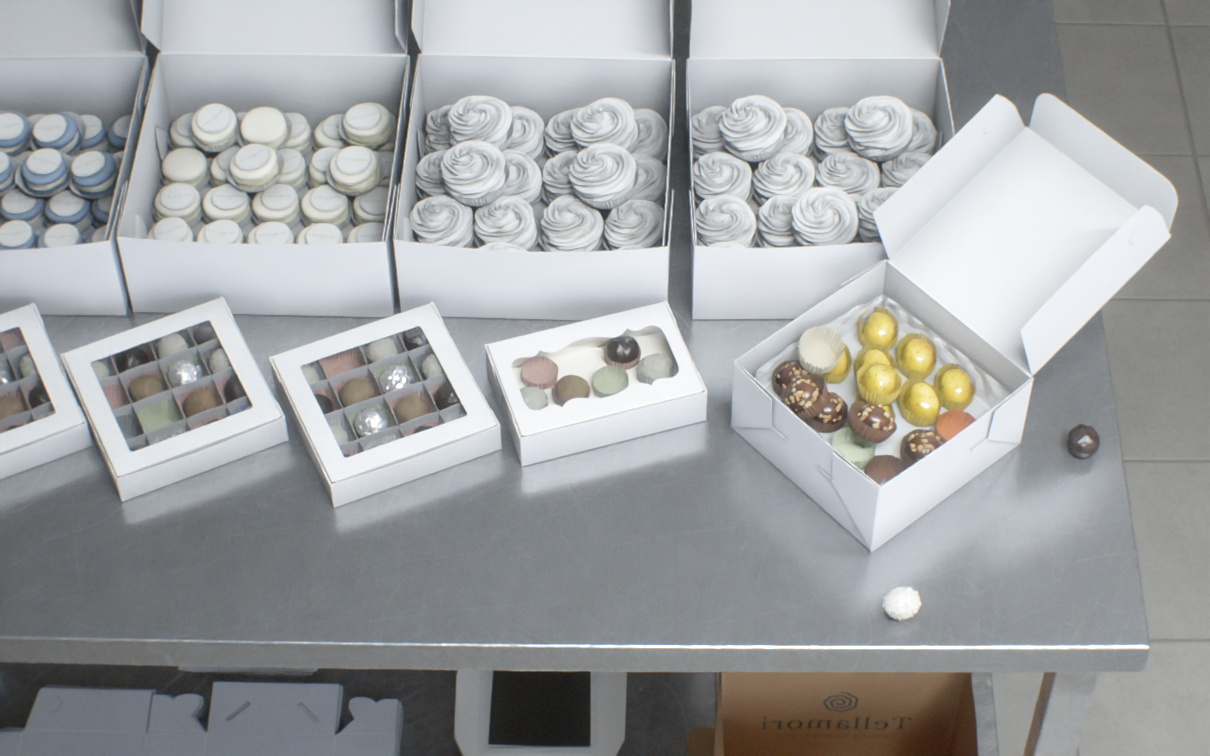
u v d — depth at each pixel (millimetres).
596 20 2474
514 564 2206
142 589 2192
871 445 2222
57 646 2165
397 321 2343
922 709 2701
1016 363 2220
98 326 2392
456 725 2849
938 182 2273
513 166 2457
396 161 2397
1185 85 3888
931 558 2204
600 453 2285
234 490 2262
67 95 2525
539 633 2158
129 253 2336
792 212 2385
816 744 2764
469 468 2275
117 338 2334
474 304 2375
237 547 2221
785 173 2445
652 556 2209
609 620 2166
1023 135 2321
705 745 2830
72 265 2338
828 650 2146
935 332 2302
